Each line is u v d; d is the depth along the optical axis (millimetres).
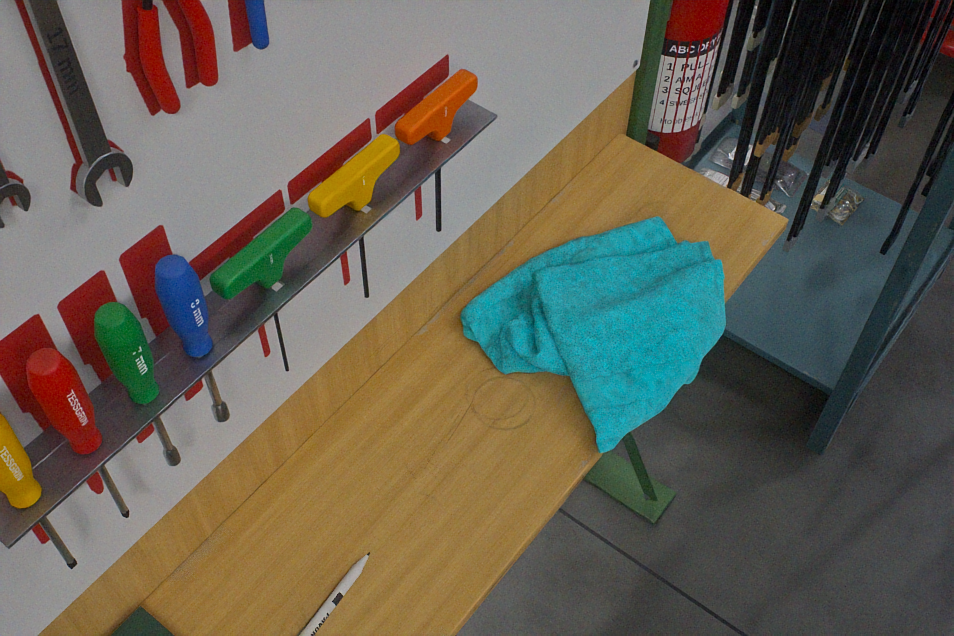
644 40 1276
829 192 1776
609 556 1945
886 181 2532
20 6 543
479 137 1024
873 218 2255
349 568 1007
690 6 1291
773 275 2157
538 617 1874
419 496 1054
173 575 1001
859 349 1823
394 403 1119
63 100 583
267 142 763
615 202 1297
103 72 608
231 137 728
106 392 742
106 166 631
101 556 857
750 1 1778
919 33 1691
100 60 602
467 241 1166
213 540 1023
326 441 1090
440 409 1115
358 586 996
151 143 669
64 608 852
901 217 1929
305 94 771
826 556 1950
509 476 1068
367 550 1018
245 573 1003
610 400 1097
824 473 2054
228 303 791
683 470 2054
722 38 1756
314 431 1097
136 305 736
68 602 852
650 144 1445
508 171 1115
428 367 1147
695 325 1140
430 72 893
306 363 971
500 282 1193
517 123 1075
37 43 562
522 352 1120
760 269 2166
